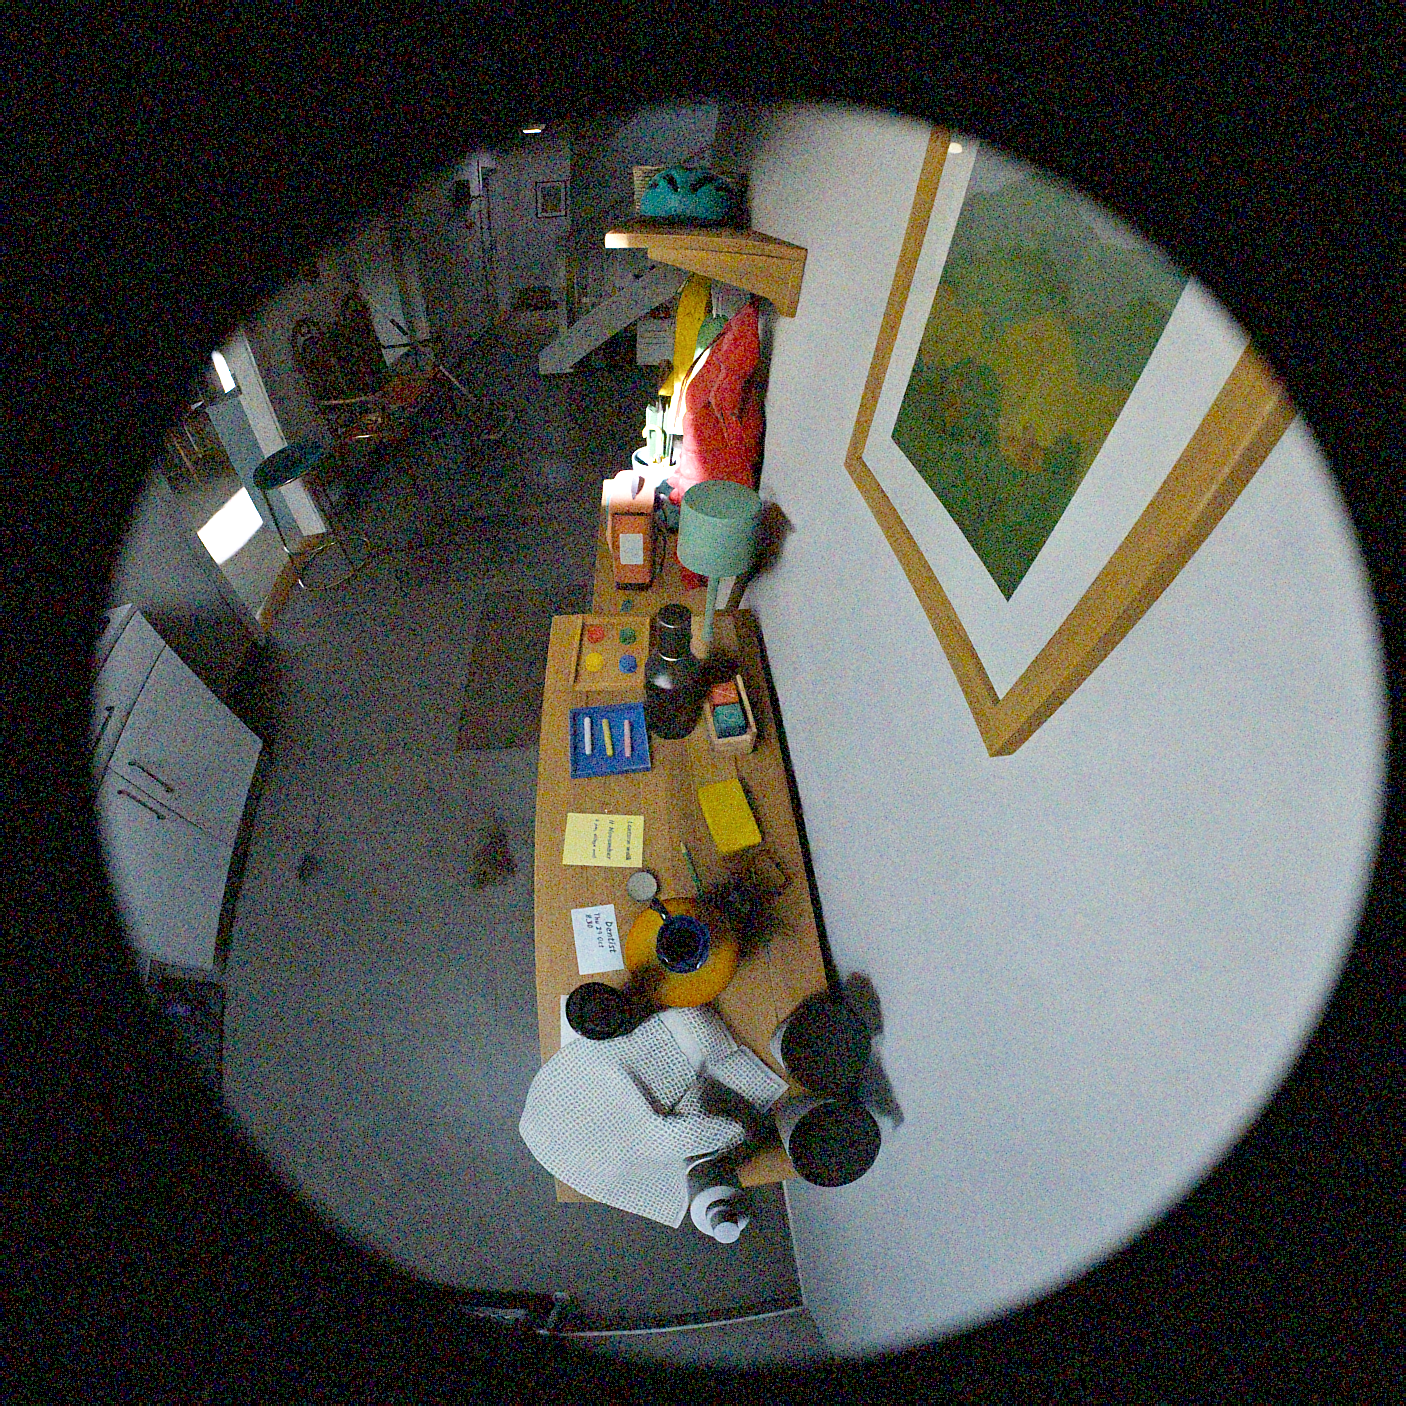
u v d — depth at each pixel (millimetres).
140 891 729
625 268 3458
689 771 730
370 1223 746
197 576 1248
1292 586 109
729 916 624
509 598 1967
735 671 839
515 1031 1150
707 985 462
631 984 562
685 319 1149
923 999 396
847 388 461
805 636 687
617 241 451
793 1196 887
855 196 343
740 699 748
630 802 692
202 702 1047
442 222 2547
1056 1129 215
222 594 1395
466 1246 781
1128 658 195
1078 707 231
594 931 590
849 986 575
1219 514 130
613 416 3028
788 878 648
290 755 1456
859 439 415
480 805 1488
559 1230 863
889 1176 430
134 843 736
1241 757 138
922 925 403
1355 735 90
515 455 2644
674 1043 503
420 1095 995
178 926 841
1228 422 107
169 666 901
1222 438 111
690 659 642
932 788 387
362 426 1887
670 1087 463
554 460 2630
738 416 746
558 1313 674
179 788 931
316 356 1600
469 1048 1099
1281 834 119
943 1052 356
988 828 315
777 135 503
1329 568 93
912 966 419
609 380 3440
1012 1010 276
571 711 740
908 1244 364
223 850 1094
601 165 2543
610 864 640
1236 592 133
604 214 2433
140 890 730
